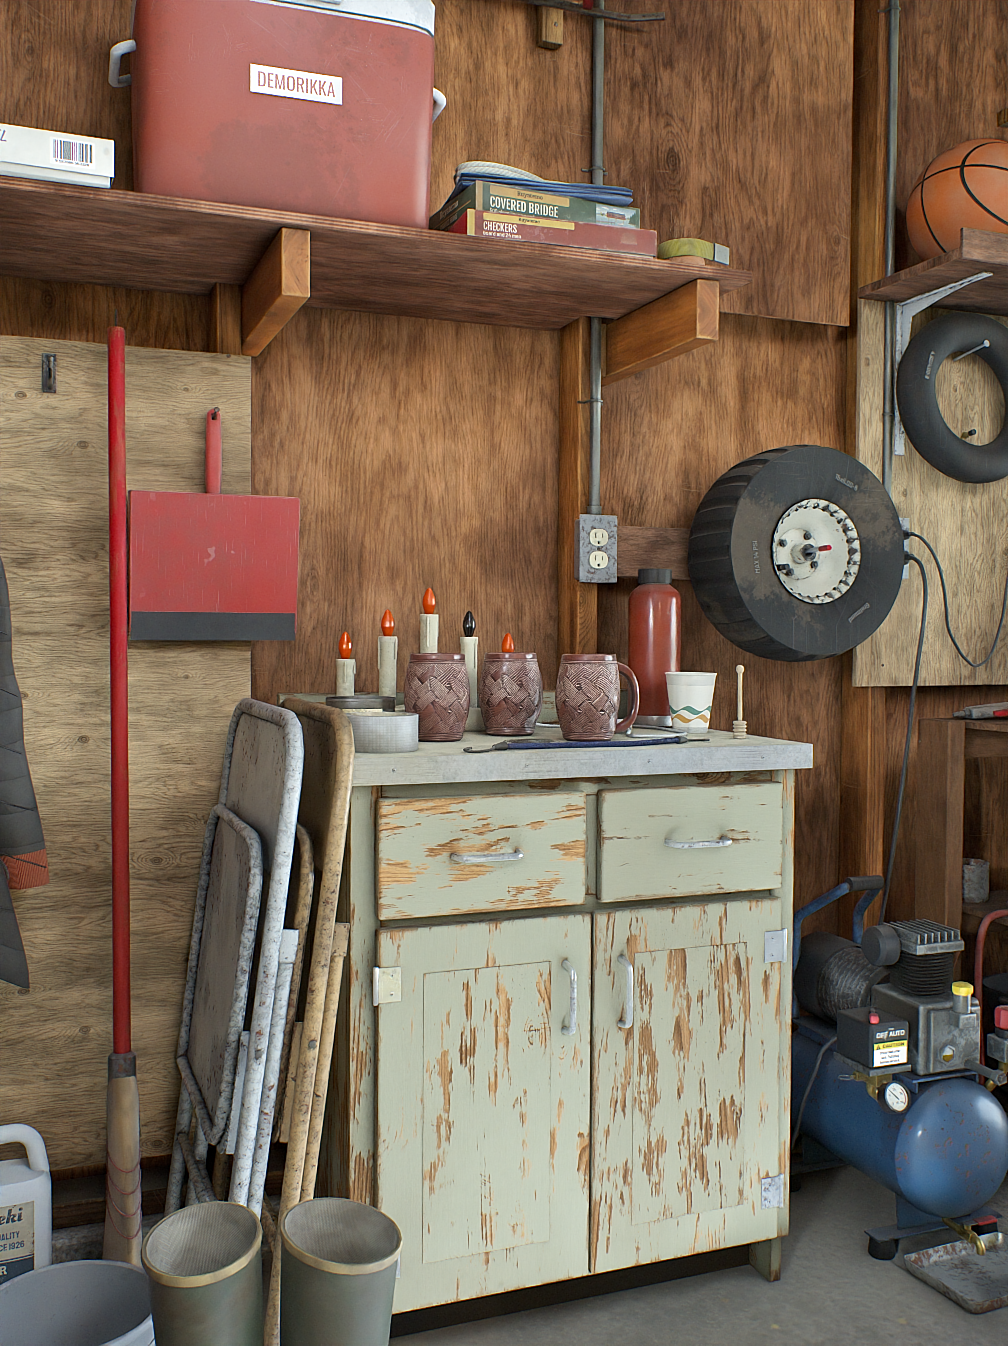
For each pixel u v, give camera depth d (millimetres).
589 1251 1705
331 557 2084
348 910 1590
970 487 2434
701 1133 1755
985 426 2443
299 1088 1484
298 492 2060
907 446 2377
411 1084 1598
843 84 2305
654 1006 1722
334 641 2090
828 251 2304
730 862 1759
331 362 2074
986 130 2548
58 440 1822
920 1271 1852
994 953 2621
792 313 2280
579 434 2146
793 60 2264
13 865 1715
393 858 1580
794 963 2200
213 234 1681
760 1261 1874
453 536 2160
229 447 1911
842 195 2311
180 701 1896
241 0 1619
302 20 1646
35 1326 1487
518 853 1611
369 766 1561
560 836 1663
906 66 2472
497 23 2058
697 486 2331
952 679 2433
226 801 1847
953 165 2165
